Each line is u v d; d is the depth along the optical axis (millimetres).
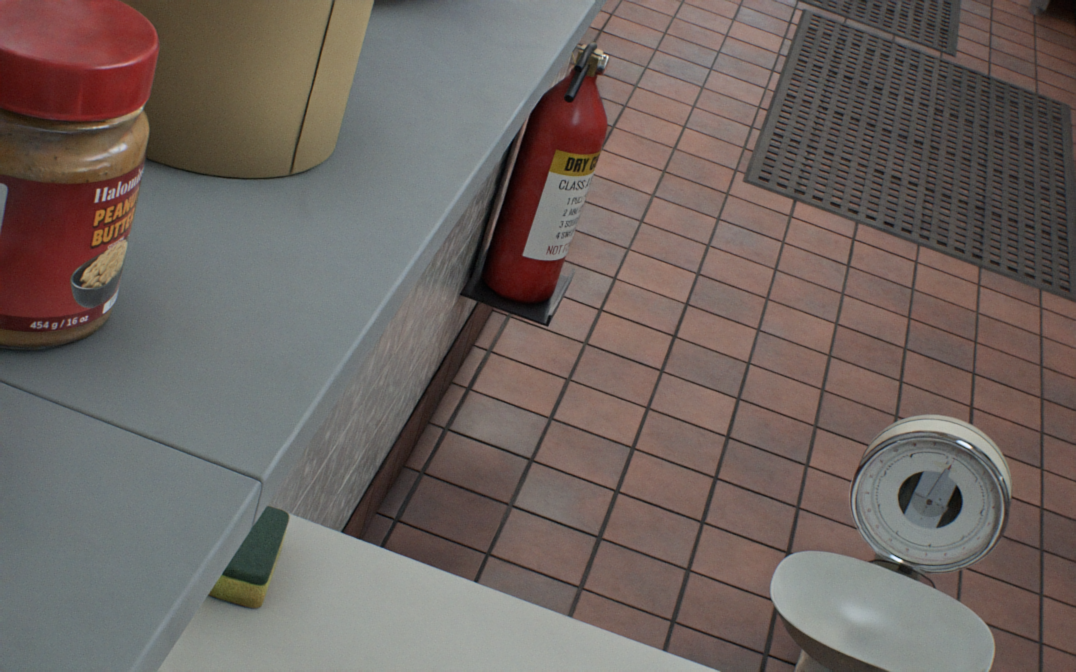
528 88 1027
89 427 667
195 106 830
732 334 4151
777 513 3599
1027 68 6315
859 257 4665
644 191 4646
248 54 820
